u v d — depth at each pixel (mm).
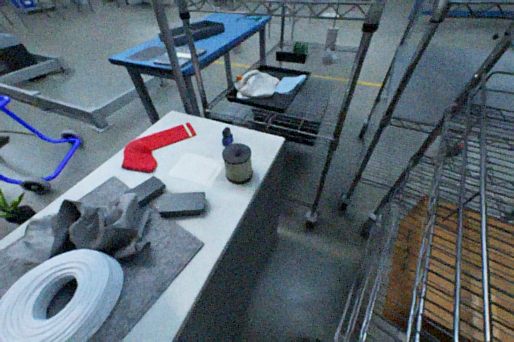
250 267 813
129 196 500
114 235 427
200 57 962
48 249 441
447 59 1163
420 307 316
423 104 872
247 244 664
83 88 2759
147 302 402
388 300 723
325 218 1334
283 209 1392
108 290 381
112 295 388
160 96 2529
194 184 604
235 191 581
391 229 667
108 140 1977
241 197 566
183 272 440
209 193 580
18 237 512
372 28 514
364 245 1207
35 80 2969
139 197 541
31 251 418
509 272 621
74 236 415
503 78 985
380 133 890
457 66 1097
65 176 1676
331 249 1199
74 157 1829
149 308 399
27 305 362
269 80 1051
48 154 1869
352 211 1360
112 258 440
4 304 359
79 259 405
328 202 1415
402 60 1186
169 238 489
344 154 1723
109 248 463
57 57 3004
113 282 396
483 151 386
